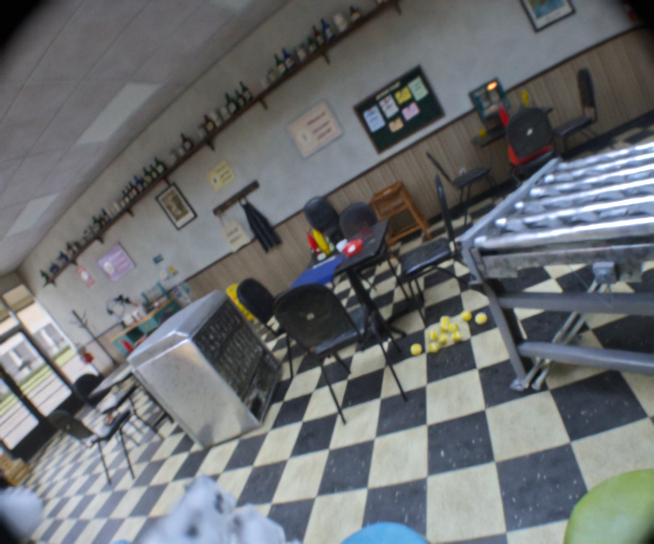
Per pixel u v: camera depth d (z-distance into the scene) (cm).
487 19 347.0
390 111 410.4
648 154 123.3
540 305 134.2
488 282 154.7
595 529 65.4
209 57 403.5
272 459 222.5
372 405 215.7
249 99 426.9
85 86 298.4
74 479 375.2
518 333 160.0
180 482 255.1
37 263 654.6
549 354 143.7
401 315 294.6
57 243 618.1
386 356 207.9
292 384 295.7
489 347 202.0
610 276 97.0
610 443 117.0
